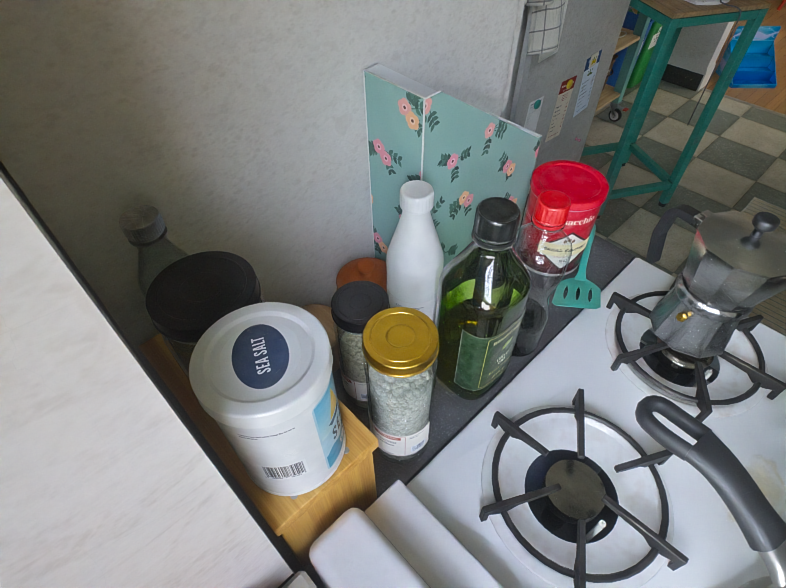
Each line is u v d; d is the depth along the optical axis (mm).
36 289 126
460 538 481
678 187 2394
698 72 3005
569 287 705
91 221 386
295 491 373
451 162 535
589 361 619
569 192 652
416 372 406
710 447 383
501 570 462
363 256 679
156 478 204
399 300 544
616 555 477
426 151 491
